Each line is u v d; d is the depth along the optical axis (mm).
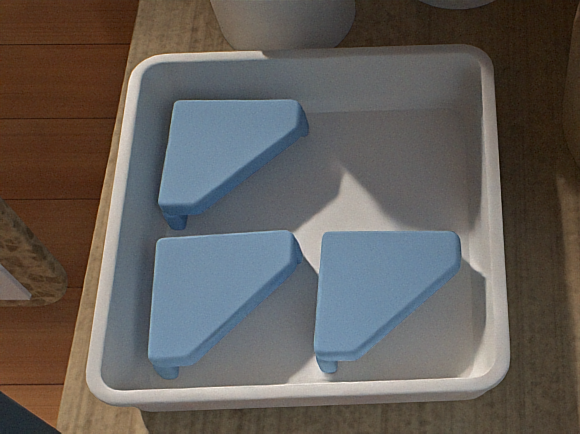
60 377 595
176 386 402
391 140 455
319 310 391
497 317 380
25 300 175
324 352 384
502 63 480
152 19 494
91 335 378
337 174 447
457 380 369
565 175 451
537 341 414
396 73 449
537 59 481
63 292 173
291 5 442
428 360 407
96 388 368
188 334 387
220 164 422
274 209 439
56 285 170
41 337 606
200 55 438
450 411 401
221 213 439
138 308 411
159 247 404
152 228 430
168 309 392
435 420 399
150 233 428
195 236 407
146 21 493
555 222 440
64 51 706
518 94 472
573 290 425
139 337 407
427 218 437
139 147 425
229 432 398
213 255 402
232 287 396
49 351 602
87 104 685
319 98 461
